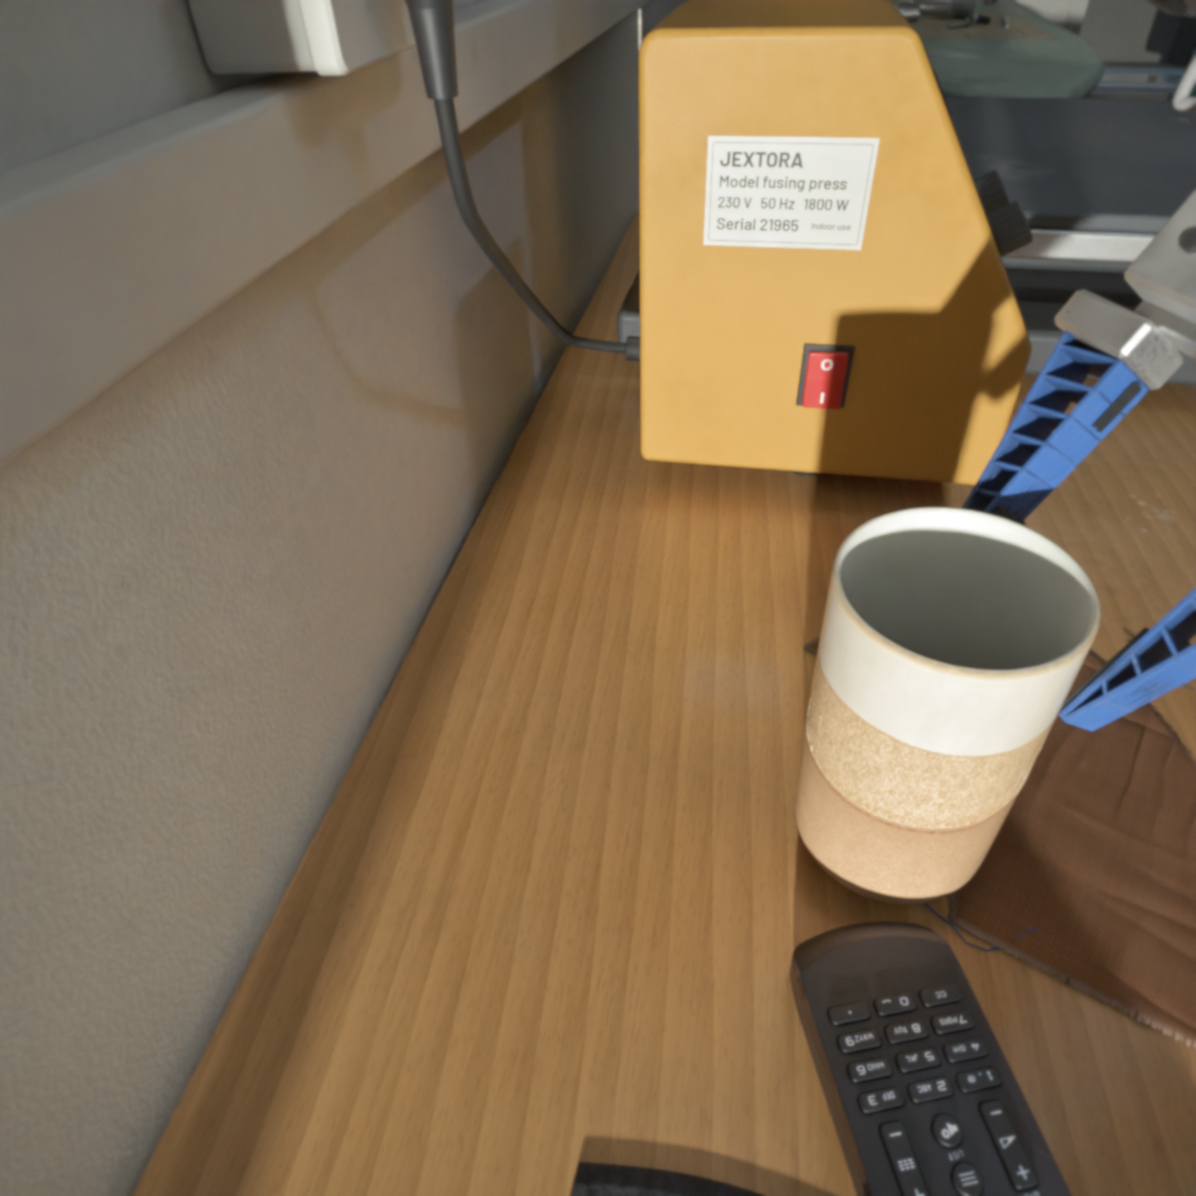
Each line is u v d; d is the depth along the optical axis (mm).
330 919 289
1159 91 4411
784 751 338
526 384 577
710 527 457
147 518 221
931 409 421
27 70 170
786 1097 240
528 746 345
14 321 147
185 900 254
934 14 1385
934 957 249
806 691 362
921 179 351
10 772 185
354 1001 267
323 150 242
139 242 175
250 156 209
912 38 318
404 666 383
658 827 313
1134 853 294
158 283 182
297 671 308
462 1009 264
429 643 394
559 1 470
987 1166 206
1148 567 417
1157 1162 223
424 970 274
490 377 498
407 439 386
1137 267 215
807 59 329
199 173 191
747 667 375
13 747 185
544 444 532
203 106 209
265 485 275
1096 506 459
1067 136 619
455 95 251
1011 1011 256
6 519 178
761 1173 226
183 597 239
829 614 226
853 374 417
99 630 208
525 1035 257
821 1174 225
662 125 356
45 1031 202
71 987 209
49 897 200
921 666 197
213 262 199
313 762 328
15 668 184
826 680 236
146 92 204
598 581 425
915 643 274
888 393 420
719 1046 252
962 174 346
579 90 638
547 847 308
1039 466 242
